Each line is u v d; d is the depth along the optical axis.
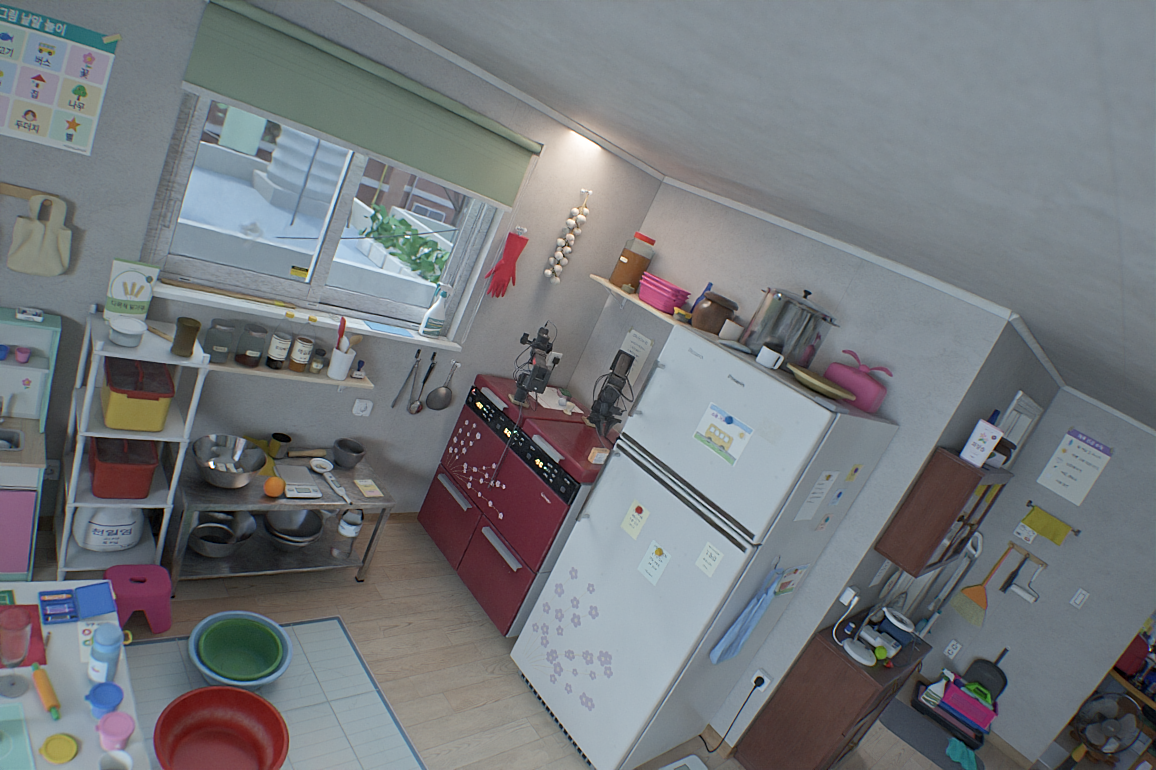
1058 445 3.905
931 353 2.452
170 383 2.168
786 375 2.346
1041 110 0.693
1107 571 3.617
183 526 2.235
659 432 2.409
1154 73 0.488
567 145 3.005
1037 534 3.931
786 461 2.049
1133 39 0.463
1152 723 4.153
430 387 3.201
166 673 2.033
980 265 1.761
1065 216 0.995
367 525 3.360
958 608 4.164
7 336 1.934
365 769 2.057
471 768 2.252
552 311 3.463
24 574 2.054
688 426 2.323
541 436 2.886
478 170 2.764
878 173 1.363
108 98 1.835
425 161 2.596
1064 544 3.812
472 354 3.265
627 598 2.428
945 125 0.901
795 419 2.044
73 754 1.204
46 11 1.609
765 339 2.468
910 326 2.519
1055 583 3.818
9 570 1.991
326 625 2.587
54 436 2.199
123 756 1.225
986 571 4.120
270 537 2.736
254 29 1.991
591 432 3.182
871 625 2.907
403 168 2.545
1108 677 4.878
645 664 2.337
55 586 1.574
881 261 2.612
